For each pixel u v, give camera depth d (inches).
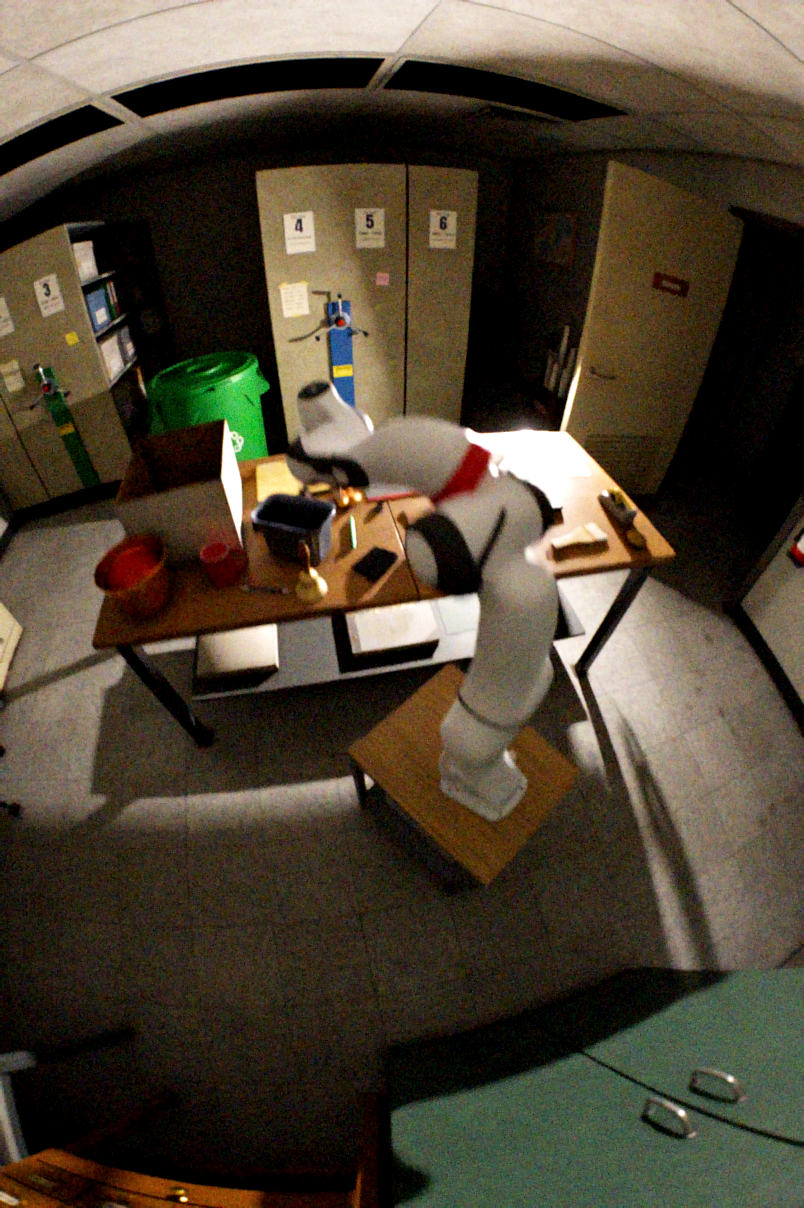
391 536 48.32
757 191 33.65
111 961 39.48
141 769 60.00
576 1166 6.91
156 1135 21.43
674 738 60.96
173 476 52.61
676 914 42.15
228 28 16.86
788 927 34.80
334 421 29.60
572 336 114.84
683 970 27.91
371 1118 23.61
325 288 81.32
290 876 50.62
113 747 62.15
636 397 74.32
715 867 45.44
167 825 54.39
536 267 119.41
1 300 58.67
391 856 52.57
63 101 20.70
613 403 75.13
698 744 59.63
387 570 44.83
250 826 55.16
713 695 65.50
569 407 75.53
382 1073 32.17
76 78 16.50
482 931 45.02
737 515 103.28
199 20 13.62
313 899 48.58
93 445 96.51
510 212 119.38
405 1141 13.39
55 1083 22.99
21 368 73.57
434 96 46.87
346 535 48.57
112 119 33.78
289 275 77.30
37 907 42.46
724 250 46.87
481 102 47.62
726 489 112.77
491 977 40.63
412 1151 12.03
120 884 47.54
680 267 51.30
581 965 40.05
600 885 47.30
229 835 54.11
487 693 24.01
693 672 69.16
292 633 67.04
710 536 95.93
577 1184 5.45
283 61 28.66
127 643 39.94
